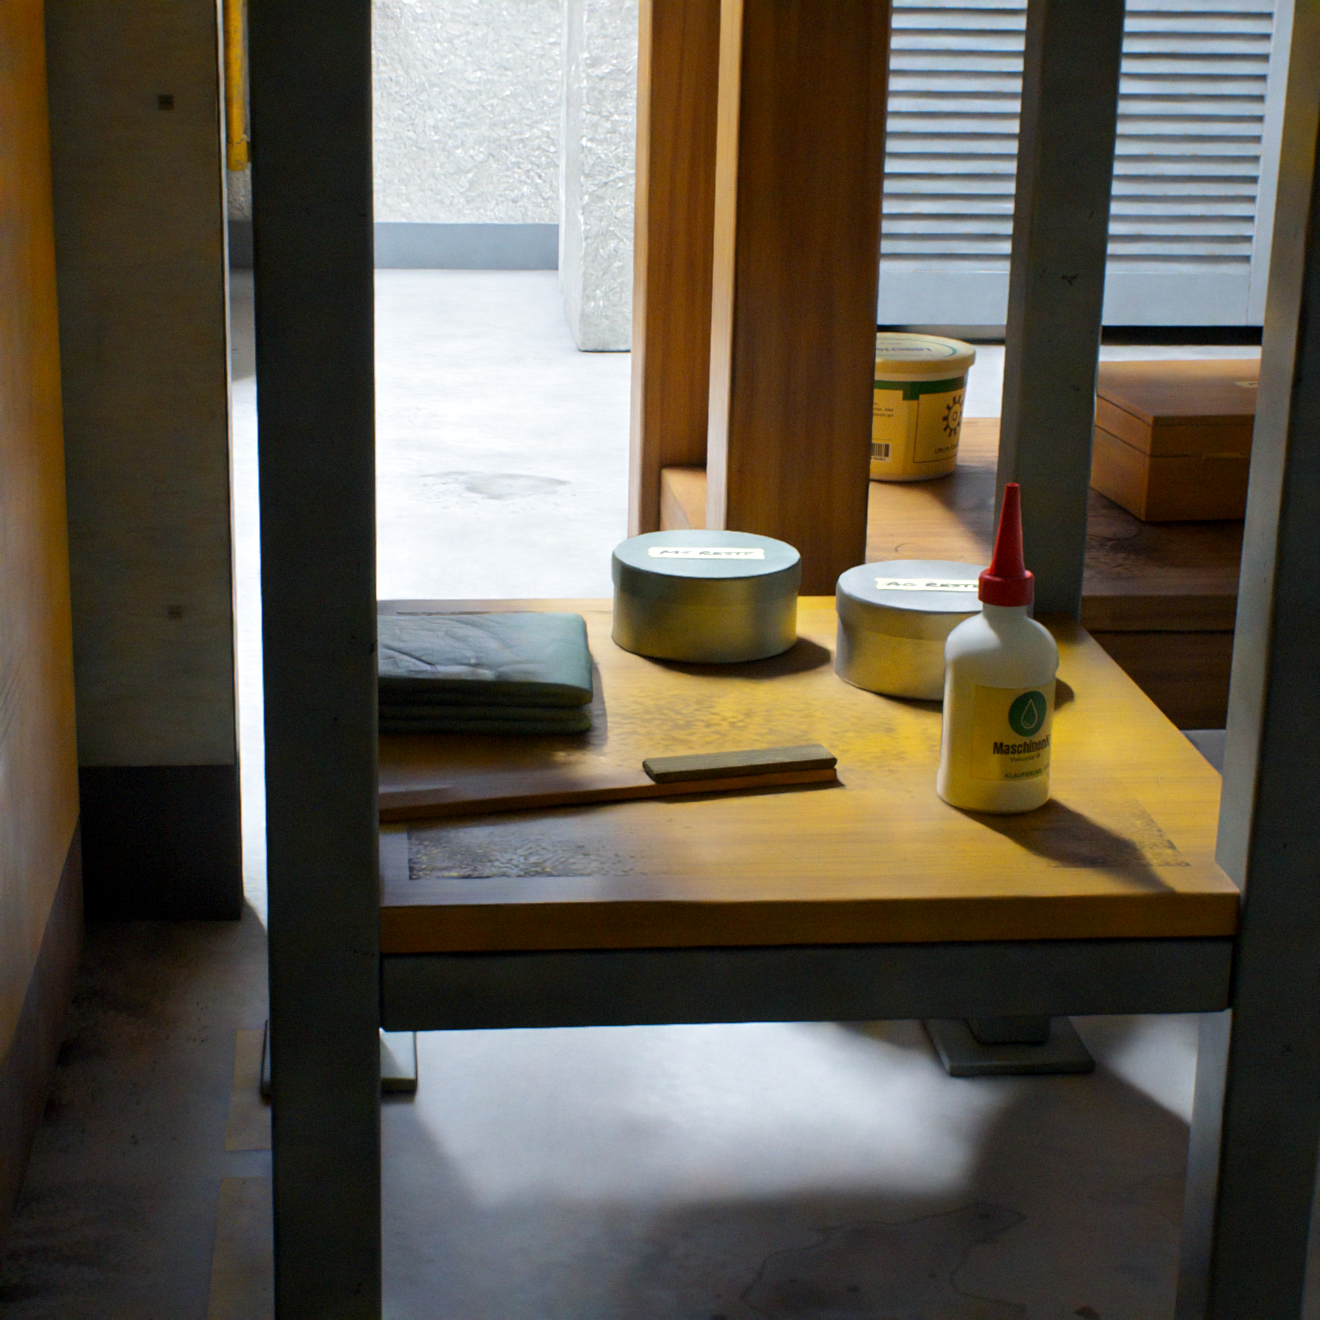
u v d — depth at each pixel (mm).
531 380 3191
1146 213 3457
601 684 1206
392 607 1320
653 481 1870
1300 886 978
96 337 1455
